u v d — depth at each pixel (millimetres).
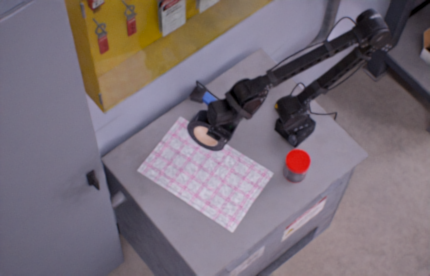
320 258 3212
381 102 3551
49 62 1513
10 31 1364
